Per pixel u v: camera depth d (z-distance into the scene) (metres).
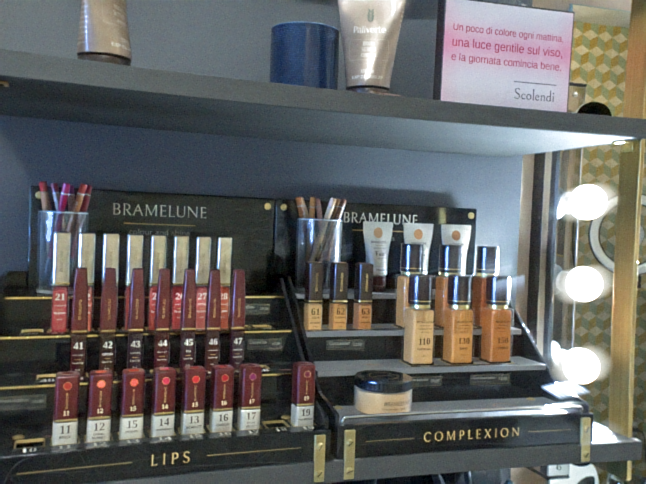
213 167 0.962
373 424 0.750
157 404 0.700
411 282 0.877
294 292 0.897
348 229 1.011
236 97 0.686
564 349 1.115
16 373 0.744
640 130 0.851
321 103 0.715
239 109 0.732
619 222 0.896
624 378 0.884
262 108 0.719
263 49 0.980
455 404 0.859
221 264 0.838
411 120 0.762
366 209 1.020
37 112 0.833
